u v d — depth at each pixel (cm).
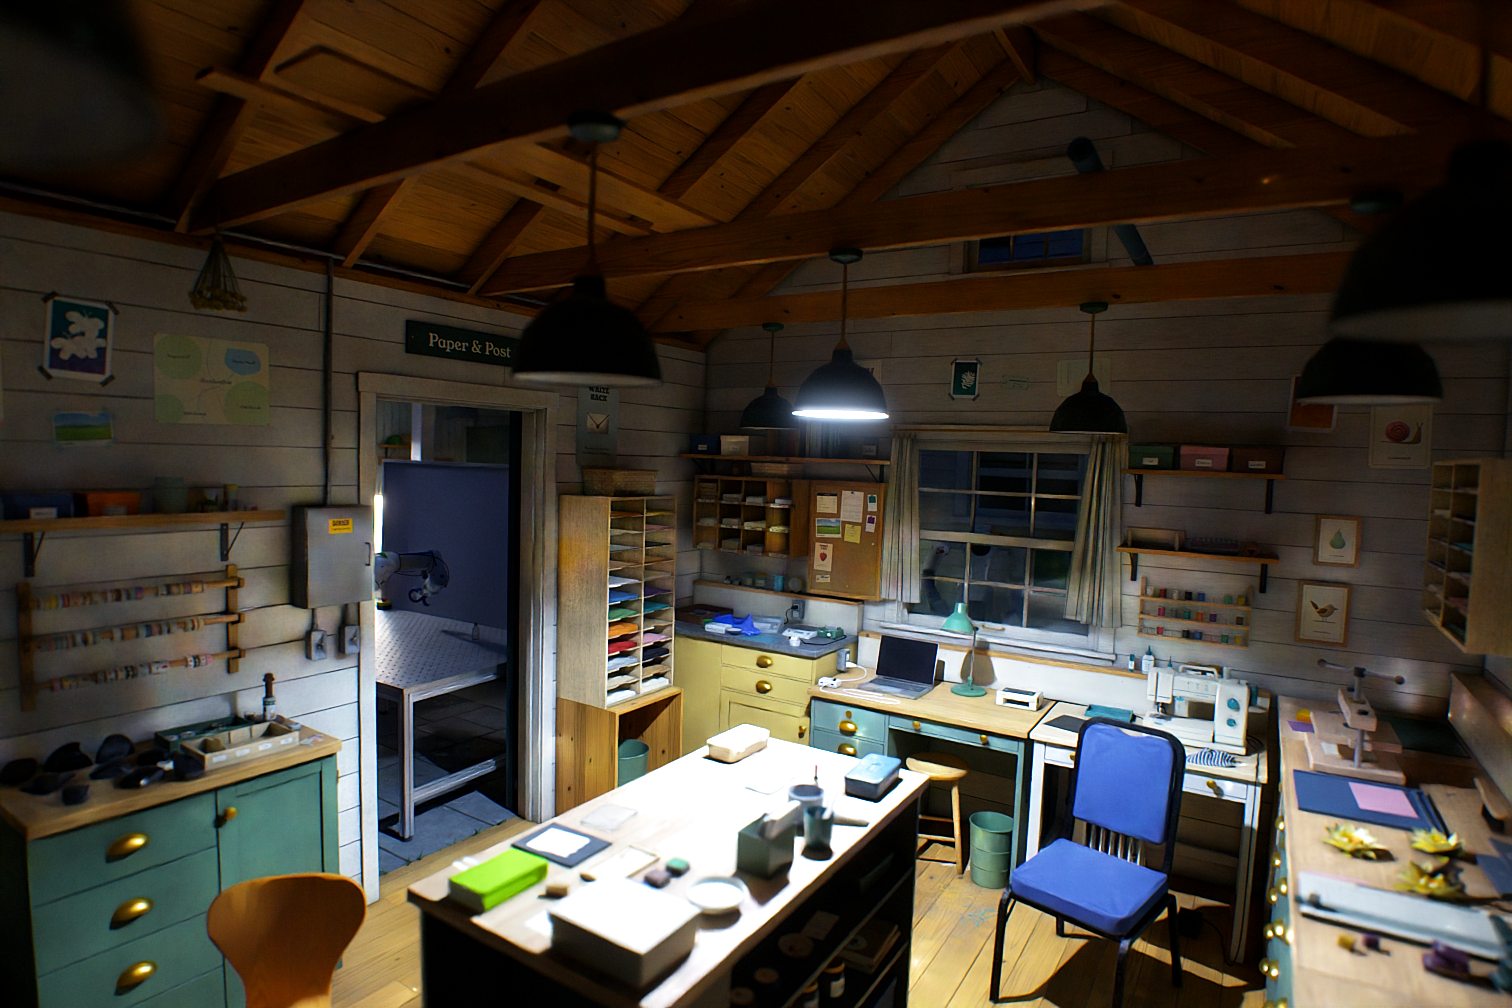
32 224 216.9
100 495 224.3
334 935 196.9
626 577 408.2
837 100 359.5
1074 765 302.4
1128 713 359.8
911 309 362.0
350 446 303.7
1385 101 220.1
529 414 390.1
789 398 462.9
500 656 431.0
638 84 151.4
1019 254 576.6
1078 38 316.0
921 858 375.5
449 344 336.2
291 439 284.4
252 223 273.9
